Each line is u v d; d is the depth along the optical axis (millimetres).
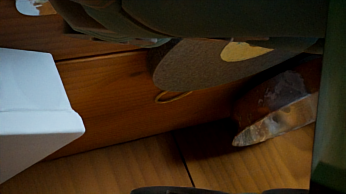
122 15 72
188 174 716
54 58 409
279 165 785
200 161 729
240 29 59
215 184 726
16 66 367
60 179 635
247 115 630
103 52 431
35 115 357
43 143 376
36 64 382
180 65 470
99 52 428
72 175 643
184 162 718
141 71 495
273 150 790
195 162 725
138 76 503
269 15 53
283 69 636
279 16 52
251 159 767
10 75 359
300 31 53
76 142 609
